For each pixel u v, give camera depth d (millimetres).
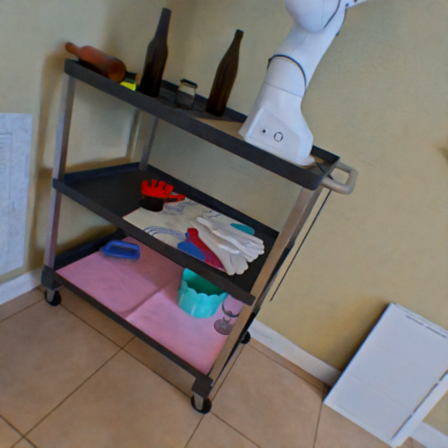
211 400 1103
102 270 1224
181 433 974
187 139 1284
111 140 1250
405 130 973
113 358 1111
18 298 1188
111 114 1182
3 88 810
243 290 799
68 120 886
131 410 982
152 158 1380
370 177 1052
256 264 990
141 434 933
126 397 1011
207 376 946
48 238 1057
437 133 943
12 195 972
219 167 1264
